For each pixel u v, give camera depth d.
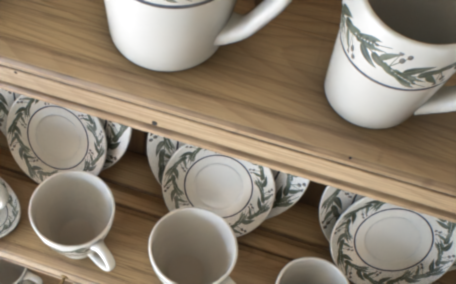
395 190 0.289
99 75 0.298
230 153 0.309
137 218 0.632
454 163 0.275
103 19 0.311
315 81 0.294
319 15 0.309
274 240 0.619
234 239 0.538
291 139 0.283
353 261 0.594
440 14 0.261
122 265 0.613
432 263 0.566
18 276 0.913
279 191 0.581
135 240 0.623
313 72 0.296
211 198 0.606
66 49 0.305
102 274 0.610
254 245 0.618
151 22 0.261
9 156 0.664
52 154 0.635
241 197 0.593
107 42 0.306
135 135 0.632
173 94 0.293
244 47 0.303
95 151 0.613
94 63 0.301
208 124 0.296
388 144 0.280
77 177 0.575
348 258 0.593
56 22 0.311
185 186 0.605
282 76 0.296
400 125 0.284
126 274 0.609
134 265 0.612
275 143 0.288
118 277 0.608
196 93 0.293
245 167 0.572
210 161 0.581
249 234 0.622
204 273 0.597
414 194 0.287
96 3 0.315
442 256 0.558
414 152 0.278
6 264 0.916
